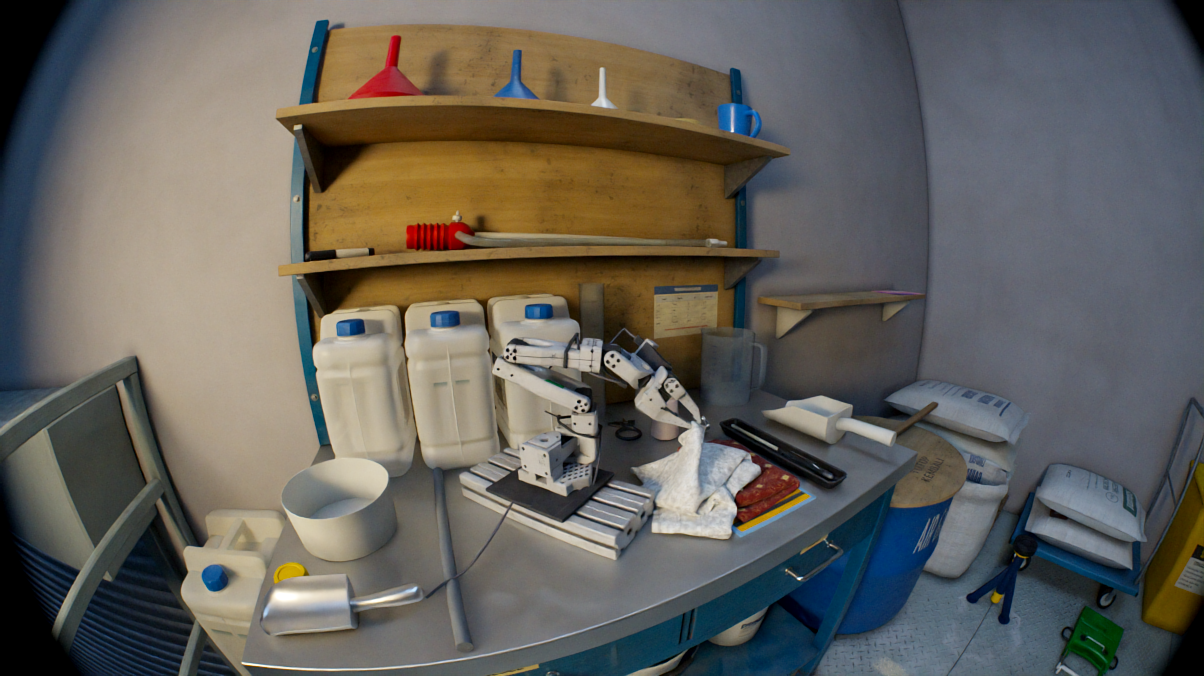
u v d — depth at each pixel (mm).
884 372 1660
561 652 324
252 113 517
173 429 508
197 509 541
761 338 1216
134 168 362
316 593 293
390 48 524
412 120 560
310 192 603
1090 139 732
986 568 987
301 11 500
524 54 736
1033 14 731
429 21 652
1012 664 495
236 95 483
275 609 254
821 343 1369
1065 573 698
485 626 325
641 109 880
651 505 533
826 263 1314
